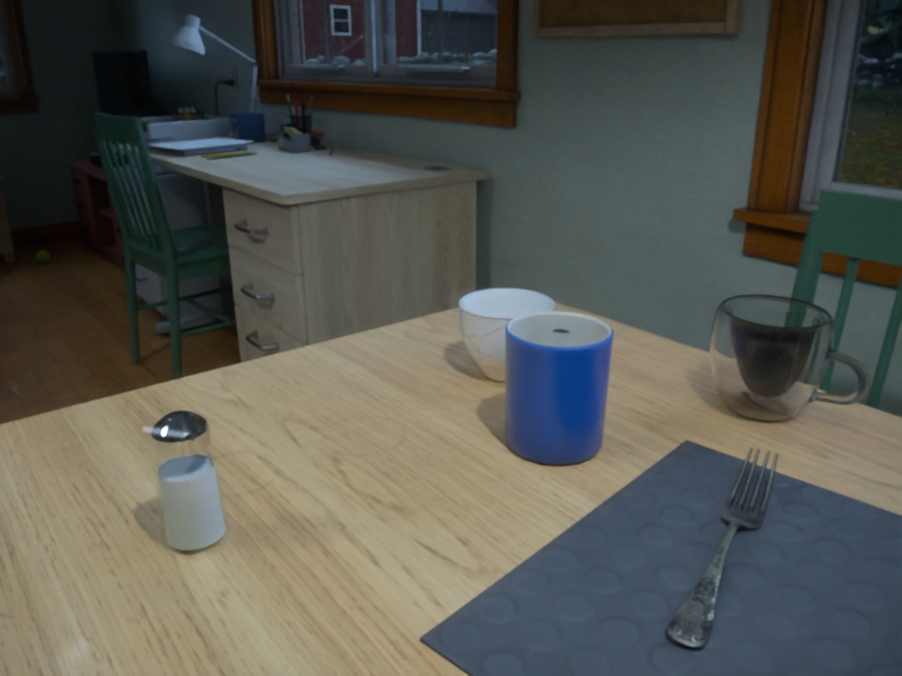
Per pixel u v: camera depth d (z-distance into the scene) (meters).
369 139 2.539
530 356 0.527
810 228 0.955
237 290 2.103
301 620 0.402
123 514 0.495
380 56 2.483
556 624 0.395
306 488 0.526
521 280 2.092
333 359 0.750
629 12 1.603
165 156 2.386
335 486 0.529
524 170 1.986
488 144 2.075
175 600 0.416
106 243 4.069
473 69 2.140
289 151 2.477
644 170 1.683
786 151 1.400
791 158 1.409
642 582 0.426
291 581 0.432
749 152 1.474
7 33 4.116
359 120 2.562
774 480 0.528
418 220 1.964
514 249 2.086
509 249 2.103
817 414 0.631
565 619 0.398
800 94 1.368
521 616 0.401
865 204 0.897
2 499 0.510
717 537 0.465
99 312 3.231
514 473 0.545
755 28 1.406
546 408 0.535
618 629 0.391
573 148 1.834
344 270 1.864
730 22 1.420
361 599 0.418
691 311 1.668
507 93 1.908
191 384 0.693
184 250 2.381
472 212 2.071
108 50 4.430
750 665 0.366
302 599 0.418
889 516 0.484
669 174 1.633
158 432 0.431
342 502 0.510
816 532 0.469
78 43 4.318
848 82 1.358
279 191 1.741
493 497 0.515
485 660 0.371
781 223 1.408
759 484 0.502
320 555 0.455
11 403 2.375
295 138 2.429
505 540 0.469
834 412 0.634
